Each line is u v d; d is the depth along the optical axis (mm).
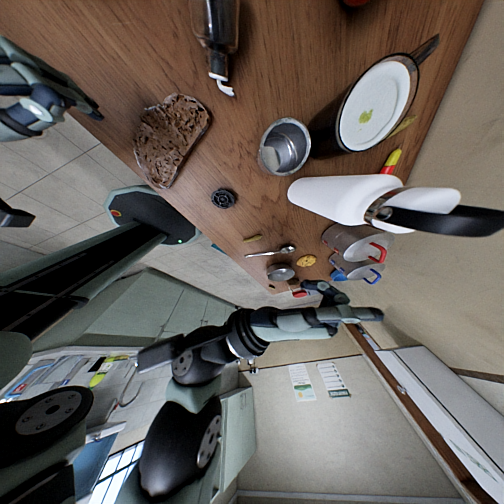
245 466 1603
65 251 434
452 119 204
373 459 1377
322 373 2023
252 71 162
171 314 1293
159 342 93
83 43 137
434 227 80
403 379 585
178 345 93
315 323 108
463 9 147
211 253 1341
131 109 174
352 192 127
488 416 390
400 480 1256
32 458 153
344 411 1678
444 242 297
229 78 164
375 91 134
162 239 792
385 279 558
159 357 85
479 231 72
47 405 192
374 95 136
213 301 1975
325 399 1809
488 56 159
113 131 187
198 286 1839
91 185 765
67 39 135
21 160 650
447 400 432
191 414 113
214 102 178
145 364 83
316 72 168
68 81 107
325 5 136
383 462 1348
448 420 413
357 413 1633
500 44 150
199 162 227
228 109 184
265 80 169
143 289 1178
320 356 2195
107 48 141
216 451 113
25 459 153
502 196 199
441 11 146
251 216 324
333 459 1450
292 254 465
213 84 166
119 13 128
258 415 1901
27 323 300
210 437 110
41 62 96
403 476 1265
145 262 1329
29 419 174
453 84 189
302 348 2371
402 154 255
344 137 160
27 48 136
